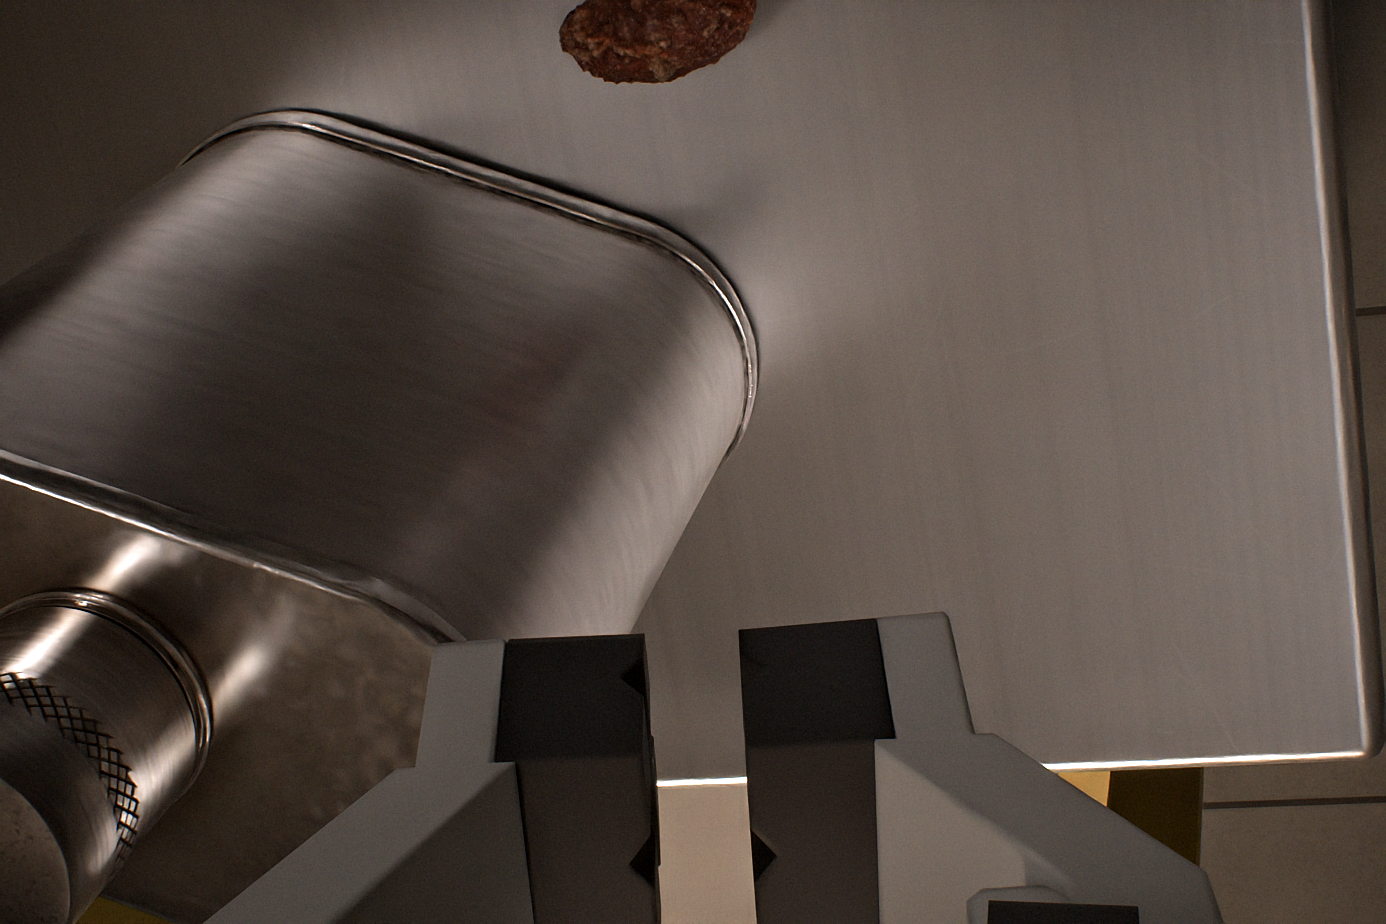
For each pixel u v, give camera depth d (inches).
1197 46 12.02
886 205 12.73
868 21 12.34
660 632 14.12
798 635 6.22
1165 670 13.49
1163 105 12.18
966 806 5.45
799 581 13.78
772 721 5.87
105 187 13.73
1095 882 5.13
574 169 13.04
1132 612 13.38
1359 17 46.11
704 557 13.85
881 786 5.79
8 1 13.39
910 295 12.91
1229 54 12.00
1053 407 12.99
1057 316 12.77
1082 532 13.25
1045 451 13.10
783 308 13.10
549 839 5.90
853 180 12.71
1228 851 54.29
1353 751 13.44
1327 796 53.15
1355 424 12.69
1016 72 12.28
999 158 12.48
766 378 13.30
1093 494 13.14
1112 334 12.74
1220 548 13.11
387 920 5.38
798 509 13.59
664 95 12.75
